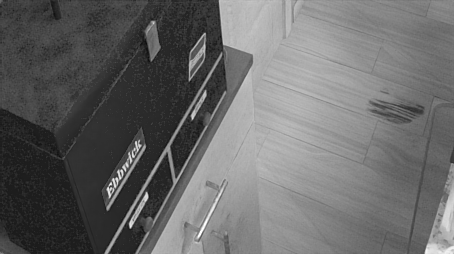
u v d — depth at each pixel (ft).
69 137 2.704
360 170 7.125
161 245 3.809
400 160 7.160
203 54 3.805
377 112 7.627
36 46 2.939
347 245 6.549
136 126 3.238
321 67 8.185
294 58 8.329
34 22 3.054
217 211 4.593
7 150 2.935
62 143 2.665
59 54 2.888
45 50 2.915
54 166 2.769
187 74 3.664
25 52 2.921
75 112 2.706
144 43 3.128
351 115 7.639
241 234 5.255
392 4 8.841
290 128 7.597
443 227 3.139
